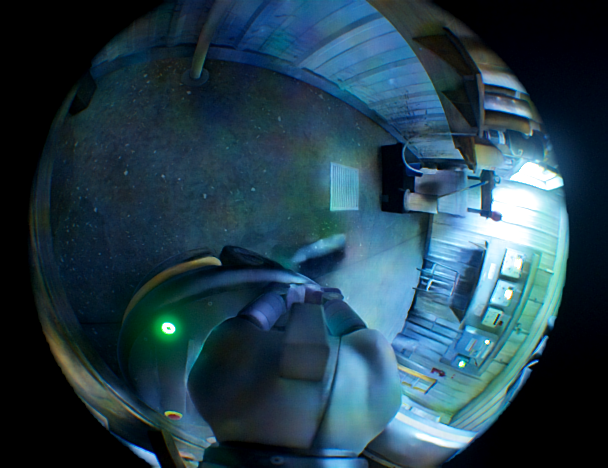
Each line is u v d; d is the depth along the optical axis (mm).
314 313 62
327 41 257
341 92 551
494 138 270
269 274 268
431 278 1919
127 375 112
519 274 633
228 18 128
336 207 698
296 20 175
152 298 169
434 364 1653
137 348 138
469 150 553
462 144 582
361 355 60
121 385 141
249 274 248
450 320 1589
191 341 195
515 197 704
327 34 230
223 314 225
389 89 469
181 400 178
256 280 252
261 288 257
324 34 231
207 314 210
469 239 1409
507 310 745
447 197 719
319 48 292
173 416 149
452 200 696
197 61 209
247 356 56
